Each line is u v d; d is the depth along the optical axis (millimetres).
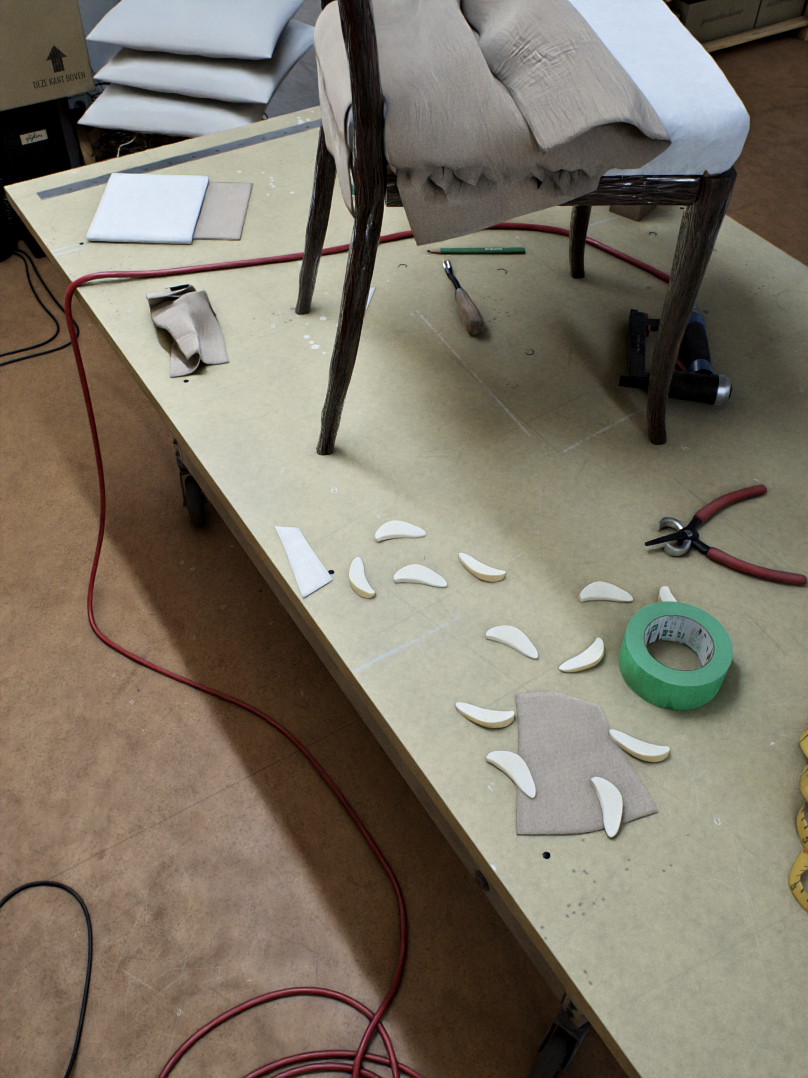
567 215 1869
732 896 1006
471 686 1168
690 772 1098
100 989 1718
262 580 2329
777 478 1409
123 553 2377
